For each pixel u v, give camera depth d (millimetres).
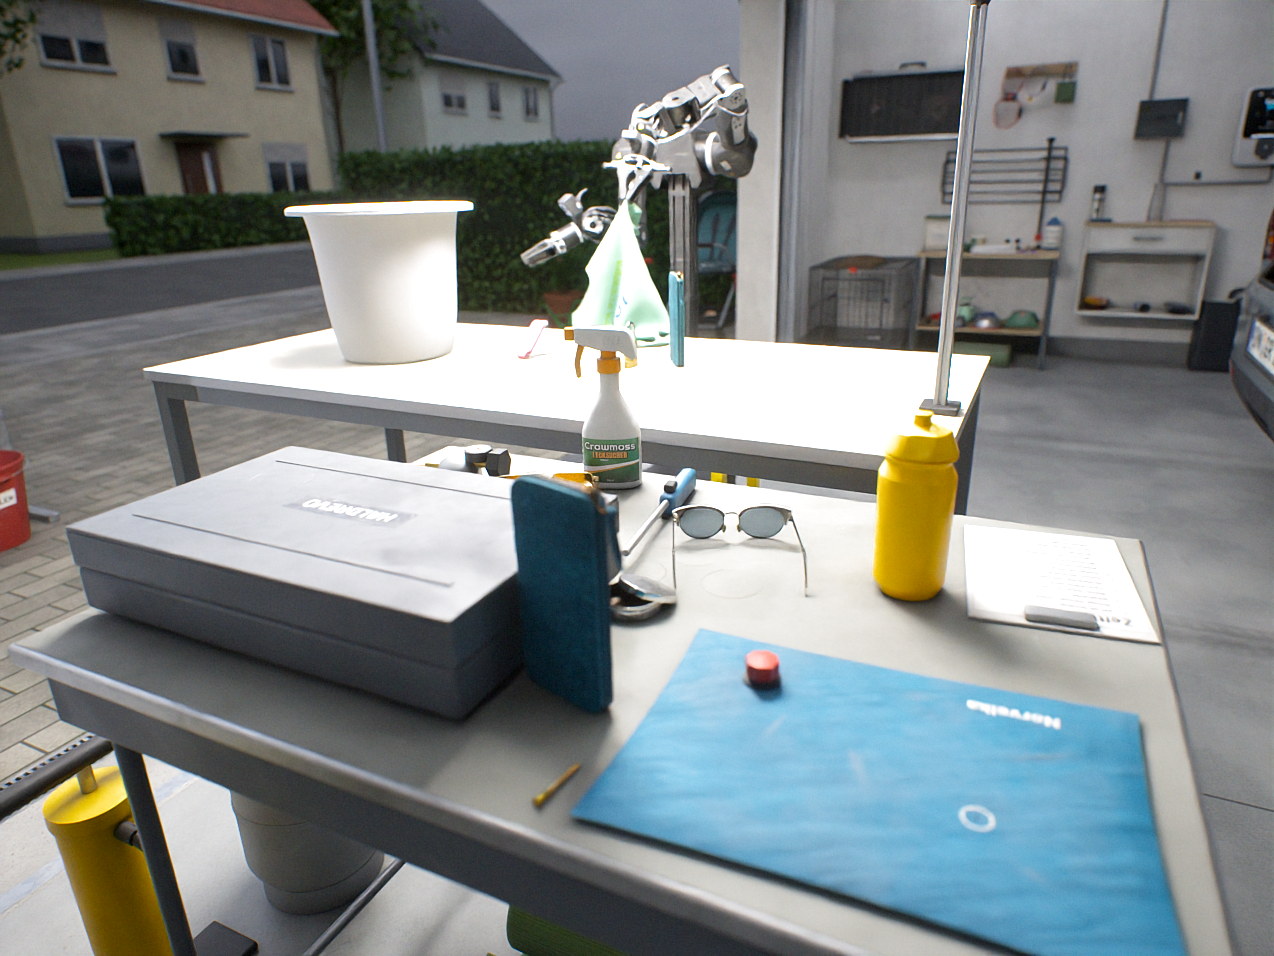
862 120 5199
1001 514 2793
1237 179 4521
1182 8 4398
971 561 890
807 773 570
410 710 669
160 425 4152
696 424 1304
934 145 5114
